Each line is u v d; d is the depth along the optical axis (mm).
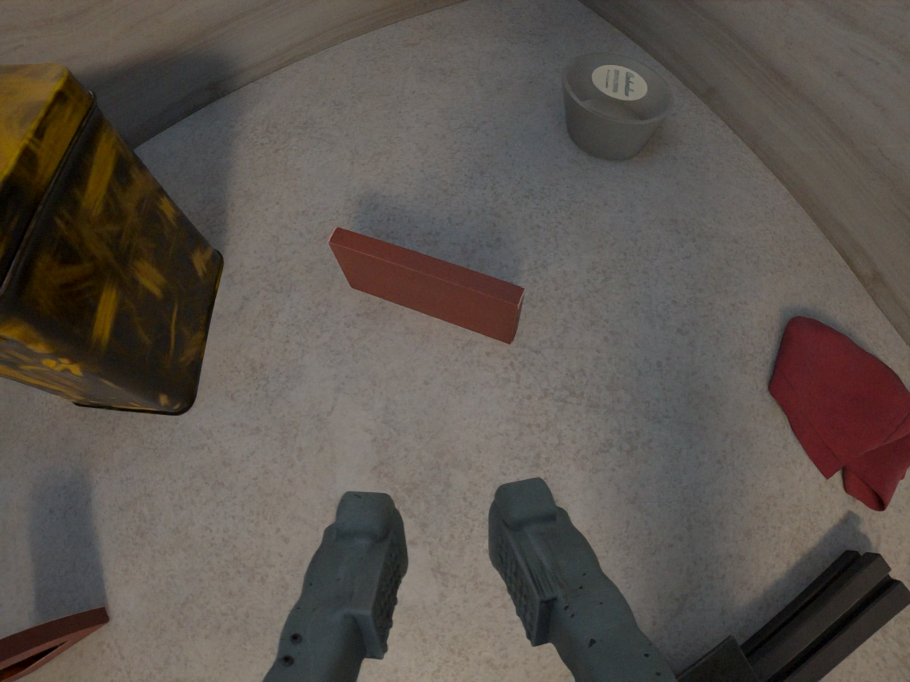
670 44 528
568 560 116
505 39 588
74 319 261
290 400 418
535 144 512
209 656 336
